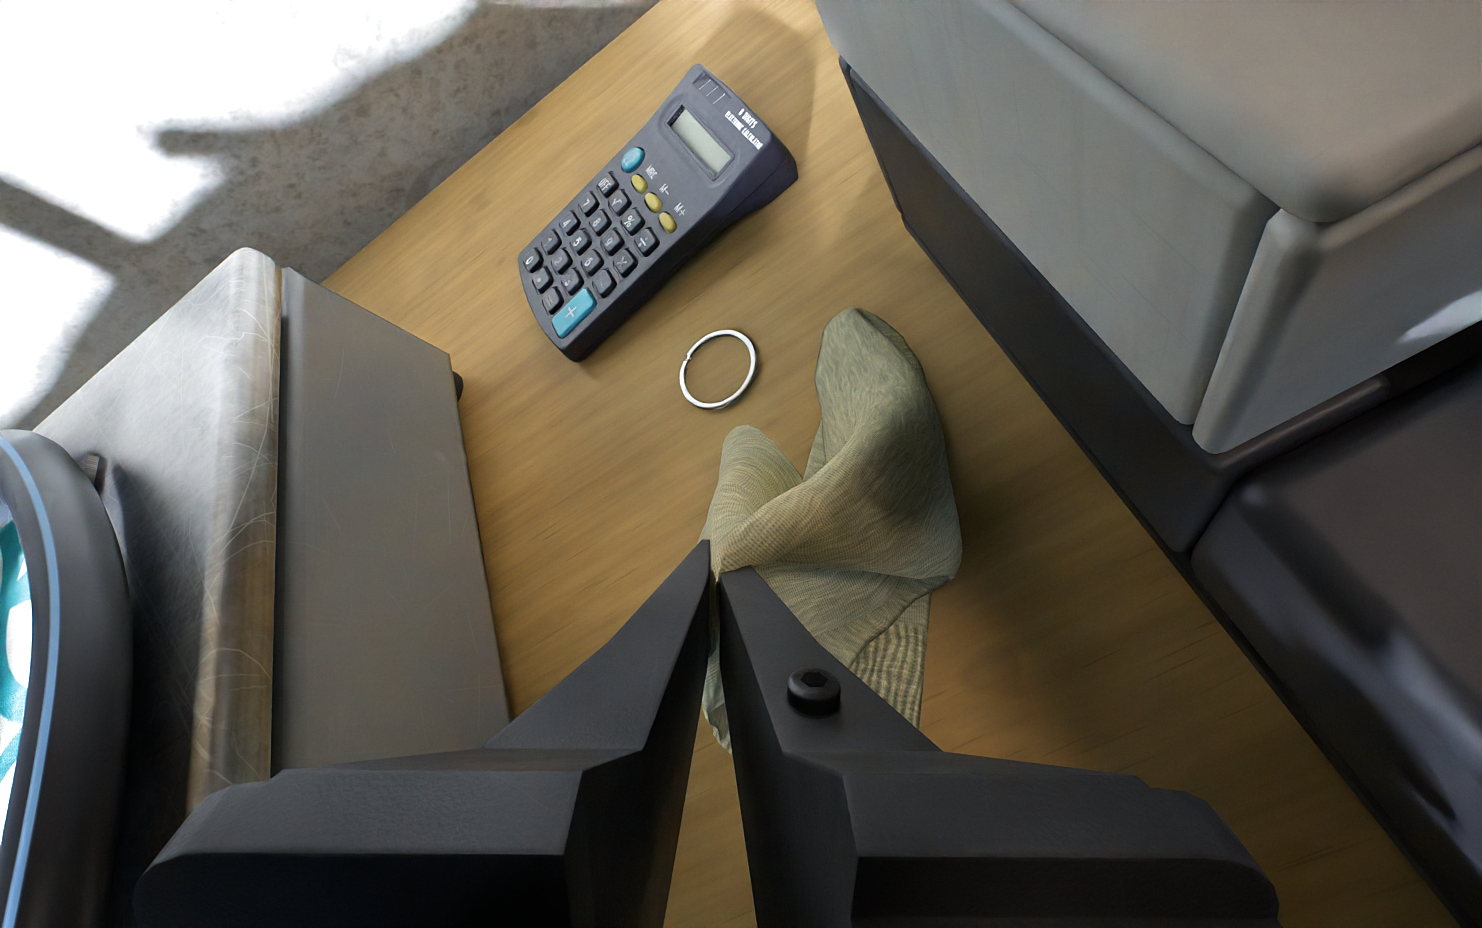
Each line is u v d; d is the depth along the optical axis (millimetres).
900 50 106
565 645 218
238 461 157
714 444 220
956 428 184
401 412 232
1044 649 156
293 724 145
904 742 69
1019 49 69
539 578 233
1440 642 74
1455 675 73
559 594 226
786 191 247
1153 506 129
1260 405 75
